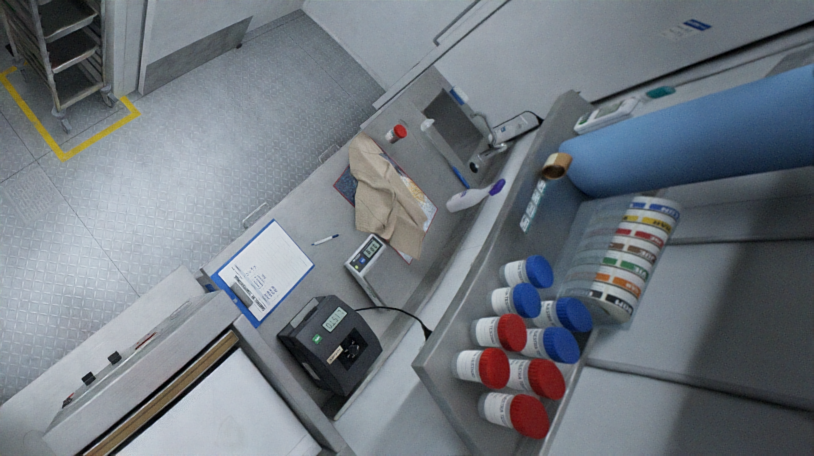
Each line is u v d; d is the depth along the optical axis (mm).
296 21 2712
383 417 775
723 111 508
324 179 1194
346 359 845
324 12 2646
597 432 410
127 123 2174
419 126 1362
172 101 2269
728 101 510
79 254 1897
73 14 1533
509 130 1323
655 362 437
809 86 478
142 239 1969
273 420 663
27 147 2037
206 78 2368
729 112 504
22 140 2046
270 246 1086
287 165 2247
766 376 396
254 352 668
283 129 2330
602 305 457
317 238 1122
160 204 2044
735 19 917
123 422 606
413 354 893
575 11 1033
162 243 1978
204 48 2204
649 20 967
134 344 916
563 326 447
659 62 994
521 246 555
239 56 2478
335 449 622
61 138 2083
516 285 452
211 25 1998
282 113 2371
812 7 881
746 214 550
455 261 1103
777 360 404
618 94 1093
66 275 1855
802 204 534
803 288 450
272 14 2553
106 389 606
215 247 2014
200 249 1998
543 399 459
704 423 382
